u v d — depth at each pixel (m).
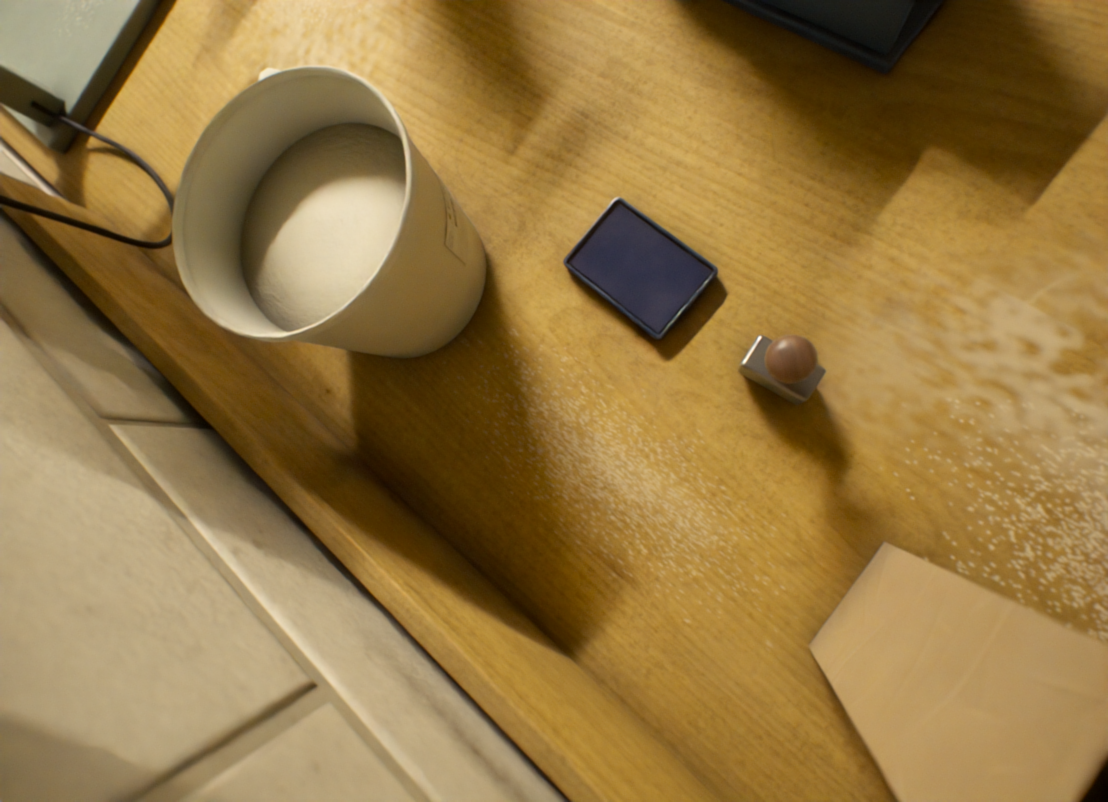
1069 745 0.184
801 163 0.465
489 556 0.502
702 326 0.473
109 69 0.703
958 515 0.406
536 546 0.491
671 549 0.459
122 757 0.222
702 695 0.440
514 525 0.499
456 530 0.514
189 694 0.262
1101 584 0.379
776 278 0.460
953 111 0.438
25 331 0.435
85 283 0.518
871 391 0.431
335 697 0.320
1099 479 0.386
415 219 0.376
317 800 0.259
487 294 0.532
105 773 0.214
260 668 0.300
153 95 0.692
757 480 0.447
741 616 0.439
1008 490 0.399
